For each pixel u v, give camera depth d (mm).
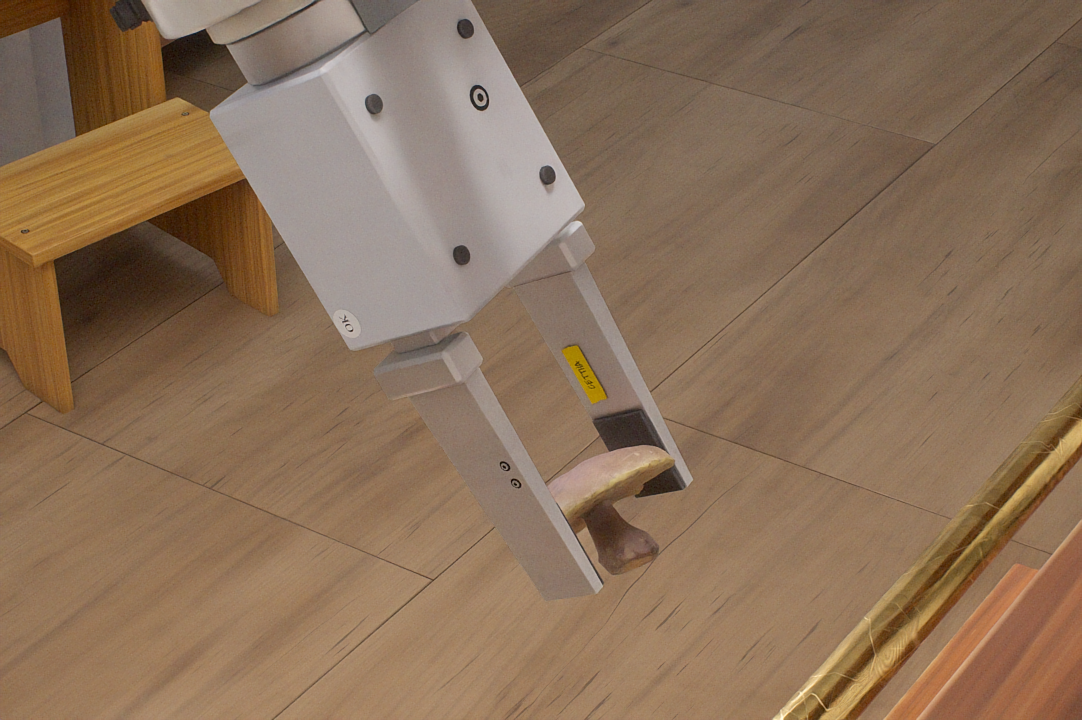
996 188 3371
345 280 765
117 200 2899
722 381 2971
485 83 768
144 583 2652
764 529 2717
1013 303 3114
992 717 366
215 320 3110
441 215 745
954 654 1179
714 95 3626
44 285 2838
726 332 3066
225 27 738
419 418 2914
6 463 2848
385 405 2939
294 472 2824
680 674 2509
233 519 2748
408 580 2649
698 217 3316
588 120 3564
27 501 2784
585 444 2863
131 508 2769
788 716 293
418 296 751
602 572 2655
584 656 2536
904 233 3270
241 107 747
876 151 3469
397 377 768
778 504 2756
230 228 3098
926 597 313
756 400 2935
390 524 2736
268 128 745
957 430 2875
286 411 2931
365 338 775
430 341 761
